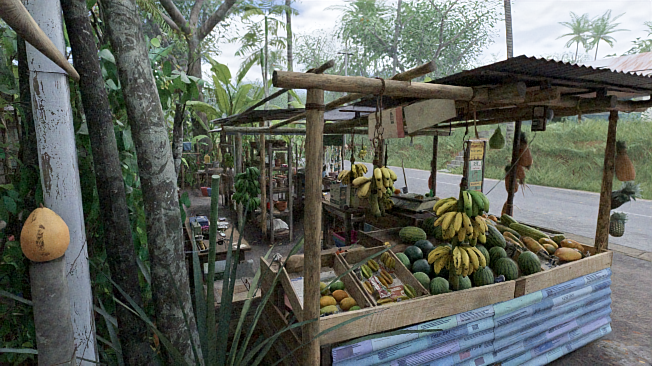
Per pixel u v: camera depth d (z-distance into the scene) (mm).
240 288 2774
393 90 1718
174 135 1900
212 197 1864
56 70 1398
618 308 3597
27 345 2110
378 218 3481
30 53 1356
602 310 2978
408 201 3284
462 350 2224
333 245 4229
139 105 1736
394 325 2000
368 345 1894
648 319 3382
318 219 1620
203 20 23849
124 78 1707
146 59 1770
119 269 1691
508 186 3971
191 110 12719
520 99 2187
